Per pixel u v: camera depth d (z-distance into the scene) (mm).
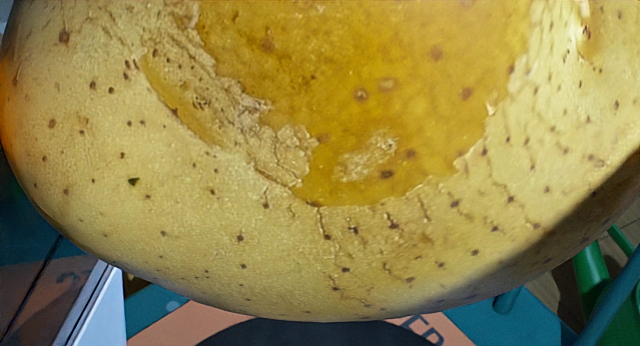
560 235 164
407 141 146
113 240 166
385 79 141
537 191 156
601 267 1622
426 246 158
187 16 147
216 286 168
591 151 157
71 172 163
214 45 146
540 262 168
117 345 575
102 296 532
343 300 167
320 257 159
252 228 157
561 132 154
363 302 168
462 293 169
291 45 141
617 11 155
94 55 156
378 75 141
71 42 158
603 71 154
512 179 153
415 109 143
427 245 158
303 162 149
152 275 171
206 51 147
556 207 159
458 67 141
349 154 147
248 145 150
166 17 148
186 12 147
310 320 177
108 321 550
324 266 160
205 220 158
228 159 152
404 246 157
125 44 153
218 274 165
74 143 161
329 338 1113
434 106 143
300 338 1110
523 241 162
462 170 150
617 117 157
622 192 165
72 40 158
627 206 171
